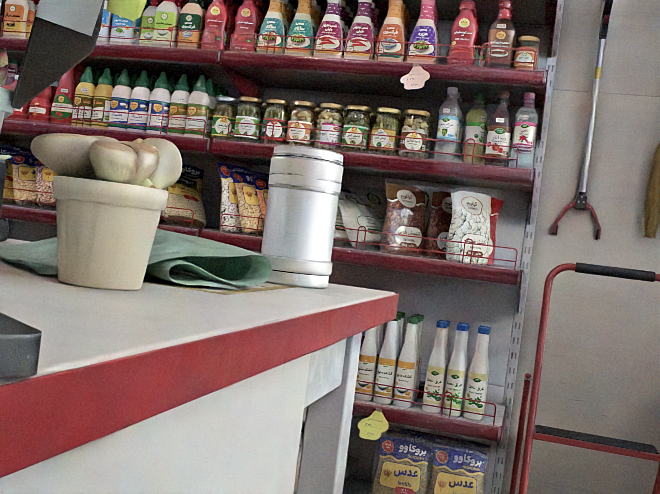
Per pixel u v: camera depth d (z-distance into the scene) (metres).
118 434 0.226
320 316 0.395
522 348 2.613
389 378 2.328
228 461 0.318
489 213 2.376
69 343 0.211
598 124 2.563
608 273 2.263
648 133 2.523
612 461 2.535
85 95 2.607
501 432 2.215
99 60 2.680
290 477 0.413
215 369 0.268
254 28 2.474
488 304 2.587
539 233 2.605
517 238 2.566
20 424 0.166
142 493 0.246
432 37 2.317
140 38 2.624
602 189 2.556
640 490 2.512
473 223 2.313
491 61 2.270
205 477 0.296
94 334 0.231
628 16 2.544
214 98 2.582
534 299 2.606
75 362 0.188
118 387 0.204
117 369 0.203
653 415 2.506
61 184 0.361
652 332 2.510
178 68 2.648
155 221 0.379
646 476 2.508
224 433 0.310
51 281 0.372
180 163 0.397
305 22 2.418
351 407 0.603
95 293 0.343
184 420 0.271
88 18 0.316
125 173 0.355
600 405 2.547
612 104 2.552
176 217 2.556
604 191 2.554
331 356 0.540
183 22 2.523
